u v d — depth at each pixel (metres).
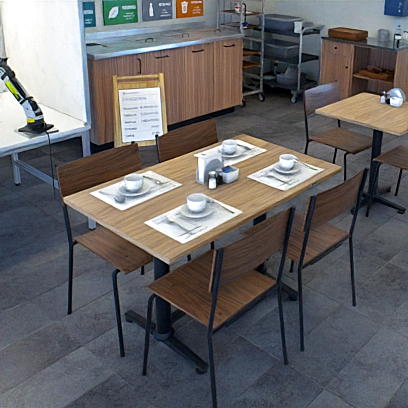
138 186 2.470
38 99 3.745
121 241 2.659
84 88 3.310
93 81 4.619
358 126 5.947
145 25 5.667
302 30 6.324
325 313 2.898
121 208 2.356
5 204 3.882
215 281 1.980
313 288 3.104
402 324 2.843
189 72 5.467
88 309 2.839
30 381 2.367
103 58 4.635
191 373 2.454
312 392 2.383
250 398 2.335
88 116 3.365
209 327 2.065
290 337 2.709
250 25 6.486
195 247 2.103
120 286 3.040
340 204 2.602
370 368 2.535
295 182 2.698
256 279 2.412
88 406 2.256
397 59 5.832
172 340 2.567
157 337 2.566
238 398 2.332
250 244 2.073
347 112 3.879
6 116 3.455
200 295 2.285
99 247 2.599
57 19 3.373
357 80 6.358
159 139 3.013
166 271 2.480
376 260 3.413
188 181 2.651
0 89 3.956
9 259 3.236
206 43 5.570
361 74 6.181
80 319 2.763
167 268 2.482
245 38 6.551
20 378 2.381
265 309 2.907
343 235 2.815
